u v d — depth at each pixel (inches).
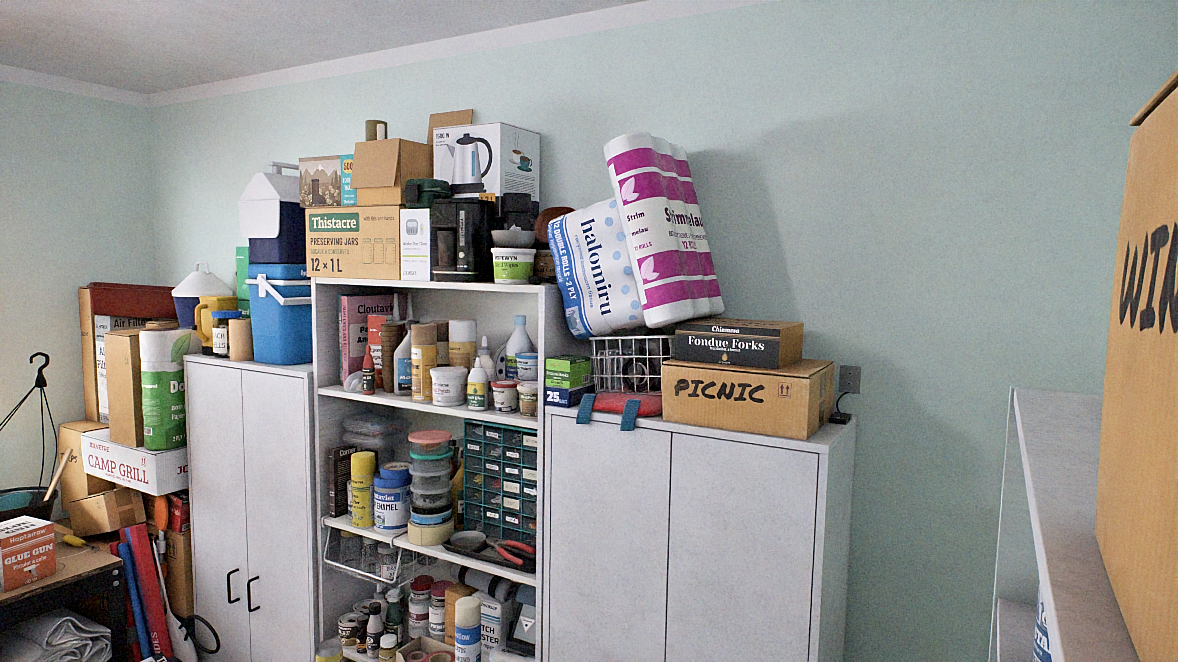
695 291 58.03
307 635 80.10
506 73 74.97
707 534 54.34
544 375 61.67
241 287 88.78
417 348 69.57
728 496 53.22
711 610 54.68
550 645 62.82
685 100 65.19
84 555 88.02
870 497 59.76
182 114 104.63
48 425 100.13
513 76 74.55
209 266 104.28
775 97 61.07
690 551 55.18
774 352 52.38
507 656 68.79
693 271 58.60
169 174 107.53
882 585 59.84
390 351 74.21
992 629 31.26
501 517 72.06
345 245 73.19
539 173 73.88
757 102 61.88
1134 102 48.84
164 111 106.88
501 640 73.04
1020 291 53.12
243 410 82.77
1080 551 12.70
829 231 59.71
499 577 74.00
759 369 52.21
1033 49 51.51
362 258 72.09
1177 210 8.77
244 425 82.90
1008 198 53.03
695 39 64.25
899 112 56.29
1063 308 51.85
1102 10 49.32
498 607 72.92
